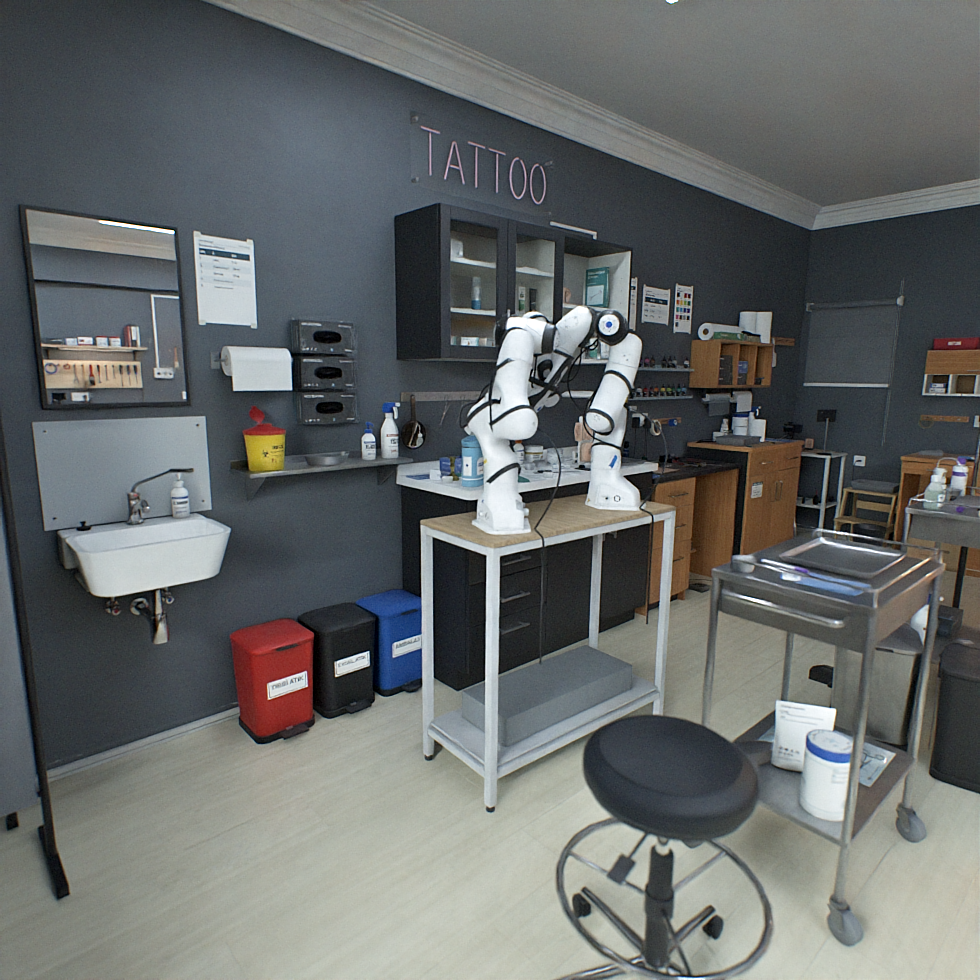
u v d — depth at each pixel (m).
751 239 4.754
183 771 2.207
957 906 1.668
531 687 2.298
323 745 2.368
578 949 1.534
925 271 4.827
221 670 2.502
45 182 1.926
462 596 2.675
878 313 5.075
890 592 1.531
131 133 2.055
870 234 5.069
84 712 2.199
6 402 1.937
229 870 1.769
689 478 3.750
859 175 4.373
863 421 5.258
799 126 3.529
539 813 2.009
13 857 1.810
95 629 2.186
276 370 2.355
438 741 2.199
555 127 3.256
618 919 1.480
